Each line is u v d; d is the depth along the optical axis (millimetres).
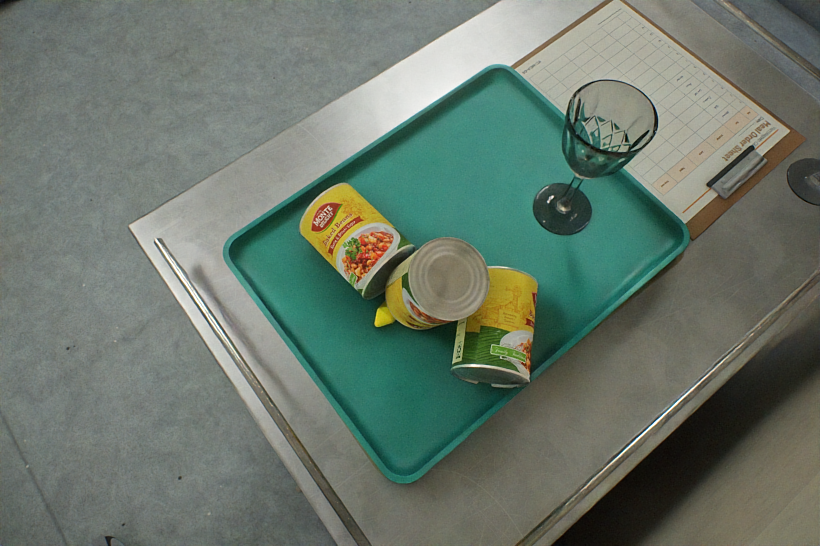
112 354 1626
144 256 1743
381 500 582
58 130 1915
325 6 2135
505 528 573
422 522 574
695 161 734
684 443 903
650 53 802
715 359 640
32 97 1966
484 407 590
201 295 664
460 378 596
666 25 827
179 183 1841
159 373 1607
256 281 645
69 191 1827
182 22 2100
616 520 810
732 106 768
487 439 605
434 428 586
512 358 542
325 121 759
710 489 648
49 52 2042
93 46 2054
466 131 725
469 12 2130
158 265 678
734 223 706
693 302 666
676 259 665
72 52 2043
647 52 802
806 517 447
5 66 2016
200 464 1516
